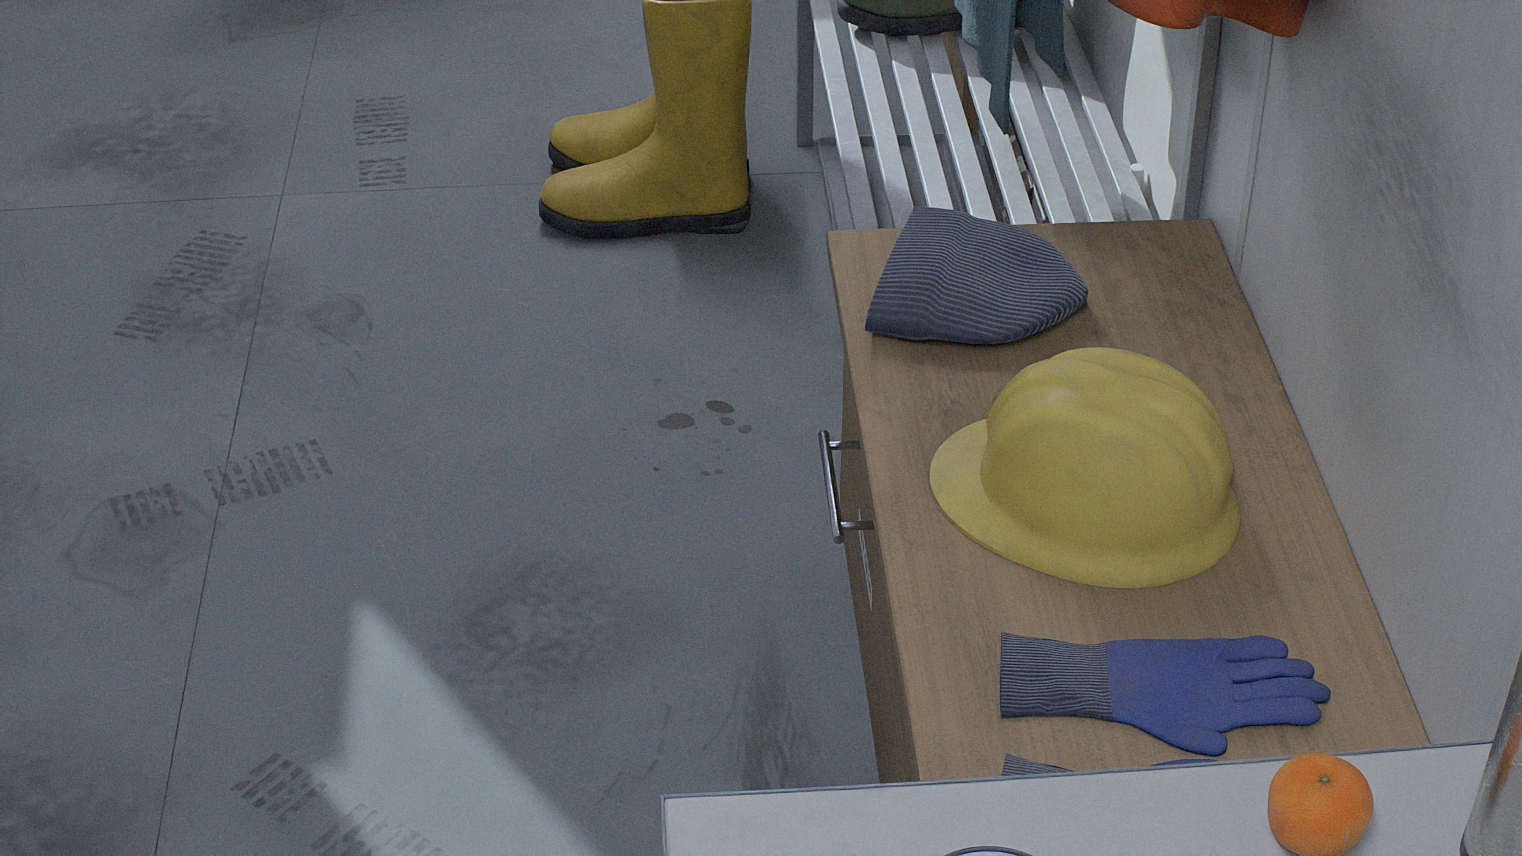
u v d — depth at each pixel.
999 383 2.082
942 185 2.582
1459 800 1.257
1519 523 1.502
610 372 2.851
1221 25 2.238
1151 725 1.701
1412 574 1.732
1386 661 1.766
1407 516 1.740
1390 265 1.758
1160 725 1.700
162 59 3.576
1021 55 2.941
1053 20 2.296
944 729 1.714
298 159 3.300
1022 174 2.762
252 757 2.295
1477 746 1.292
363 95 3.459
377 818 2.226
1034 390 1.871
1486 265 1.546
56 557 2.557
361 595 2.504
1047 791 1.272
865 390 2.074
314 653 2.426
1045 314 2.120
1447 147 1.612
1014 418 1.865
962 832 1.248
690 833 1.249
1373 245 1.798
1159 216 2.560
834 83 2.785
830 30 2.904
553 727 2.334
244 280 3.034
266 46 3.604
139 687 2.380
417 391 2.821
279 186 3.237
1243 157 2.185
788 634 2.449
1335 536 1.895
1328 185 1.912
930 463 1.985
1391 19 1.719
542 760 2.294
